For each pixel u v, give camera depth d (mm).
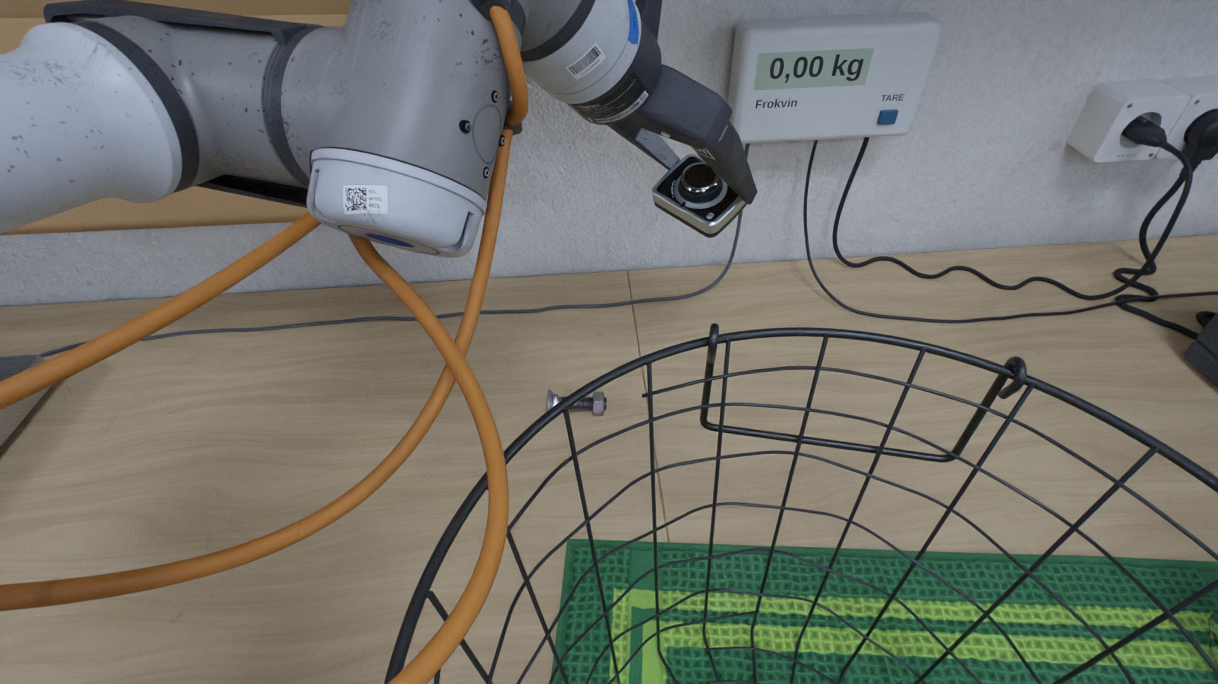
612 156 685
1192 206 800
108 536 514
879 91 604
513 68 225
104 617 465
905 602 462
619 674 427
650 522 516
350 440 584
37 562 498
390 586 479
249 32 226
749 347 671
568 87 304
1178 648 437
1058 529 508
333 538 510
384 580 482
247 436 590
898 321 700
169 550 504
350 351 675
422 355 669
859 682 422
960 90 667
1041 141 718
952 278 757
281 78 216
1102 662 430
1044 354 658
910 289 742
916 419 594
